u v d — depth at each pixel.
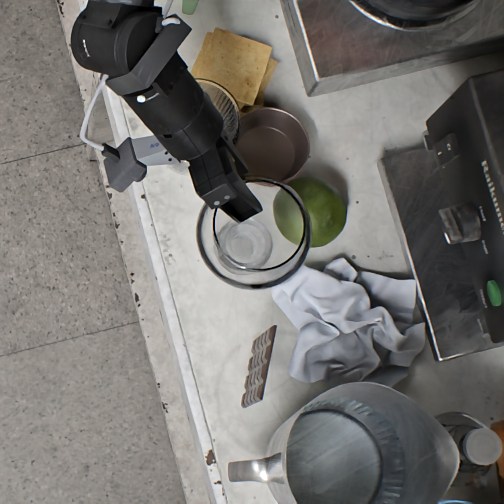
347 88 1.440
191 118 1.188
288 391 1.388
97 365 2.223
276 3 1.456
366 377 1.378
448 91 1.440
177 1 1.456
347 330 1.356
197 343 1.396
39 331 2.232
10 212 2.265
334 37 1.374
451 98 1.180
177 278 1.407
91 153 2.225
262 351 1.300
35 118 2.291
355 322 1.347
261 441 1.379
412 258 1.380
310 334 1.369
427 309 1.371
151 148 1.234
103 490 2.190
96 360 2.224
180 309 1.401
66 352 2.226
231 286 1.405
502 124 1.124
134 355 2.226
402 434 1.270
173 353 1.420
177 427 2.097
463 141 1.176
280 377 1.390
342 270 1.395
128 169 1.230
